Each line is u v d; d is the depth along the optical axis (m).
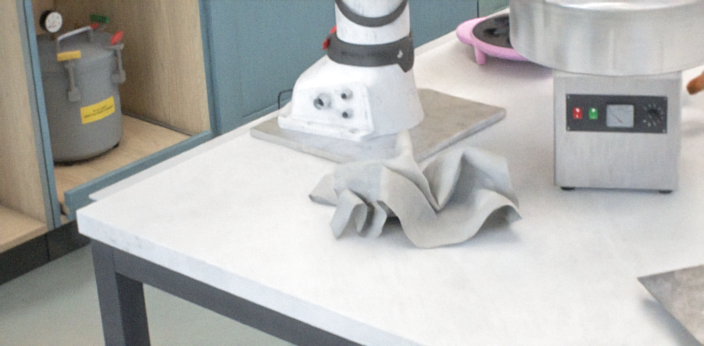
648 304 2.014
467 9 4.645
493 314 2.015
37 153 3.660
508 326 1.986
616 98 2.244
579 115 2.263
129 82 4.206
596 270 2.104
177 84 4.072
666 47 2.149
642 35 2.137
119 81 3.932
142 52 4.126
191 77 4.024
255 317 2.176
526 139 2.502
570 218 2.246
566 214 2.258
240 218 2.304
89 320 3.552
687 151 2.429
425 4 4.503
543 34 2.194
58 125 3.893
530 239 2.195
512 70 2.773
